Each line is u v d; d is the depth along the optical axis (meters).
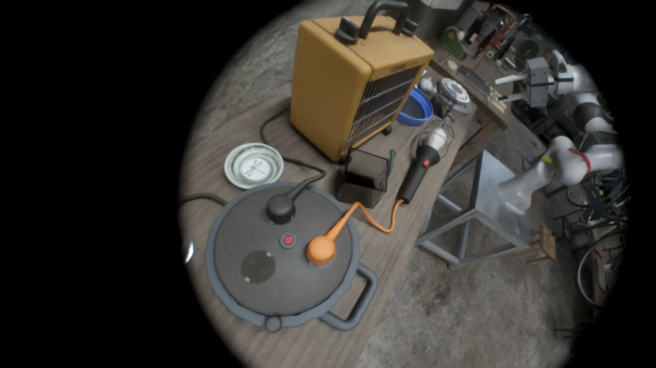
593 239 1.950
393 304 1.179
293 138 0.398
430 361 1.121
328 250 0.242
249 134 0.356
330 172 0.405
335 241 0.279
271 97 0.414
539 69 0.489
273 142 0.373
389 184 0.463
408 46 0.325
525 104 4.054
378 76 0.271
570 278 2.257
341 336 0.291
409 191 0.433
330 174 0.403
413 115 0.620
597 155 0.692
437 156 0.494
